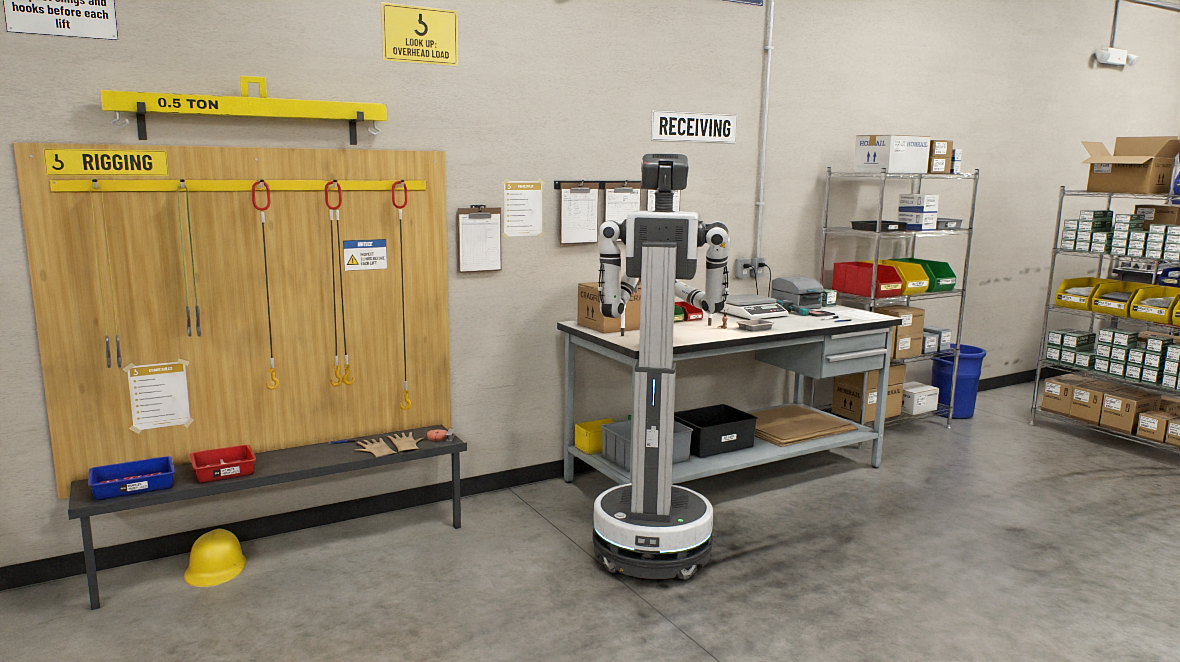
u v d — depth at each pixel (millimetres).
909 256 5751
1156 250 4875
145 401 3449
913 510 4217
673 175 3349
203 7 3302
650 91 4434
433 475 4202
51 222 3167
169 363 3469
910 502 4317
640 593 3366
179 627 3076
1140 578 3550
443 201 3947
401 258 3820
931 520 4101
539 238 4259
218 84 3380
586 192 4302
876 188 5458
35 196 3126
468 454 4281
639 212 3350
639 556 3418
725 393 5113
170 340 3455
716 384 5062
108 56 3172
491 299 4184
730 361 5085
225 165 3438
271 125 3511
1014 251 6363
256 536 3797
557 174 4243
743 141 4819
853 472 4727
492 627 3106
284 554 3653
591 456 4303
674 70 4487
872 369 4615
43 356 3235
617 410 4716
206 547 3427
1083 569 3623
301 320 3713
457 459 3864
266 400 3700
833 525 4028
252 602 3256
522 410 4397
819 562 3651
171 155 3331
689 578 3494
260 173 3513
